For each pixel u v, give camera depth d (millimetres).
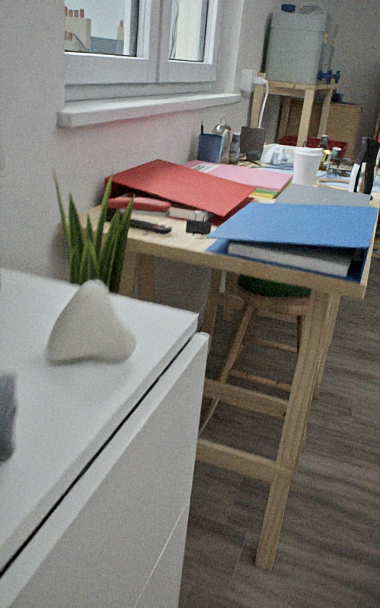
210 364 2067
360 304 2731
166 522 604
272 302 1533
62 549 349
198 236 1074
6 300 598
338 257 958
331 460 1618
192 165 1630
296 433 1177
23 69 906
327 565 1273
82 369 483
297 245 1002
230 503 1425
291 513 1412
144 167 1350
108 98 1369
